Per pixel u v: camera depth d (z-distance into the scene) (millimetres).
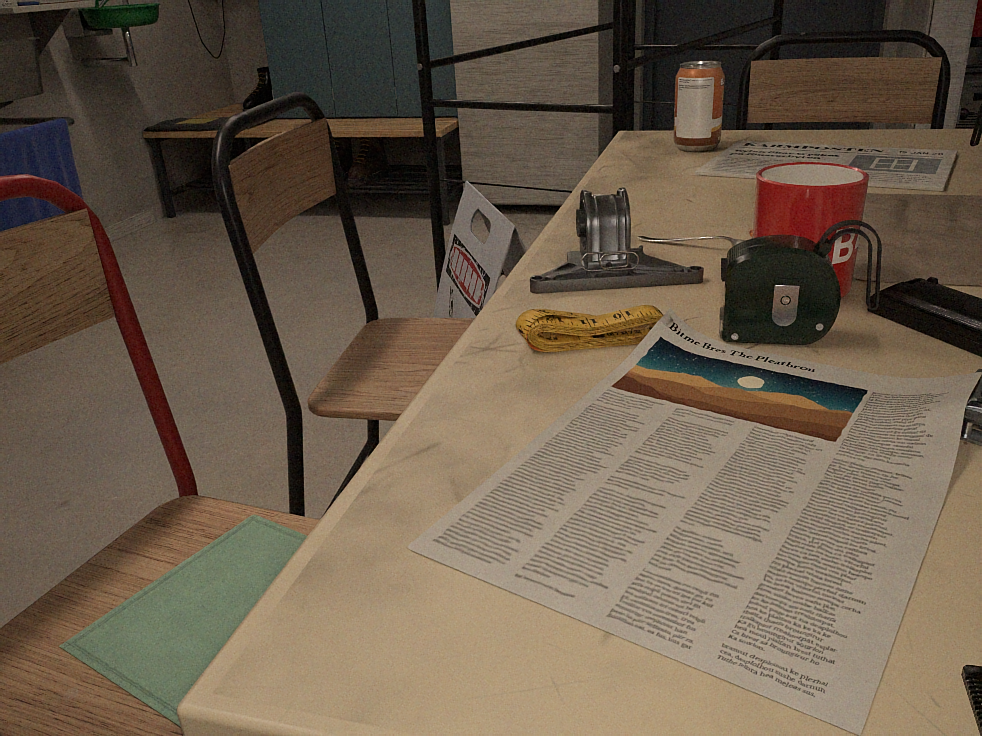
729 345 600
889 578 373
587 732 309
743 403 524
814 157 1092
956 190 933
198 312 2815
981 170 1005
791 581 375
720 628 352
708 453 474
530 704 322
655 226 874
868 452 464
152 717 692
